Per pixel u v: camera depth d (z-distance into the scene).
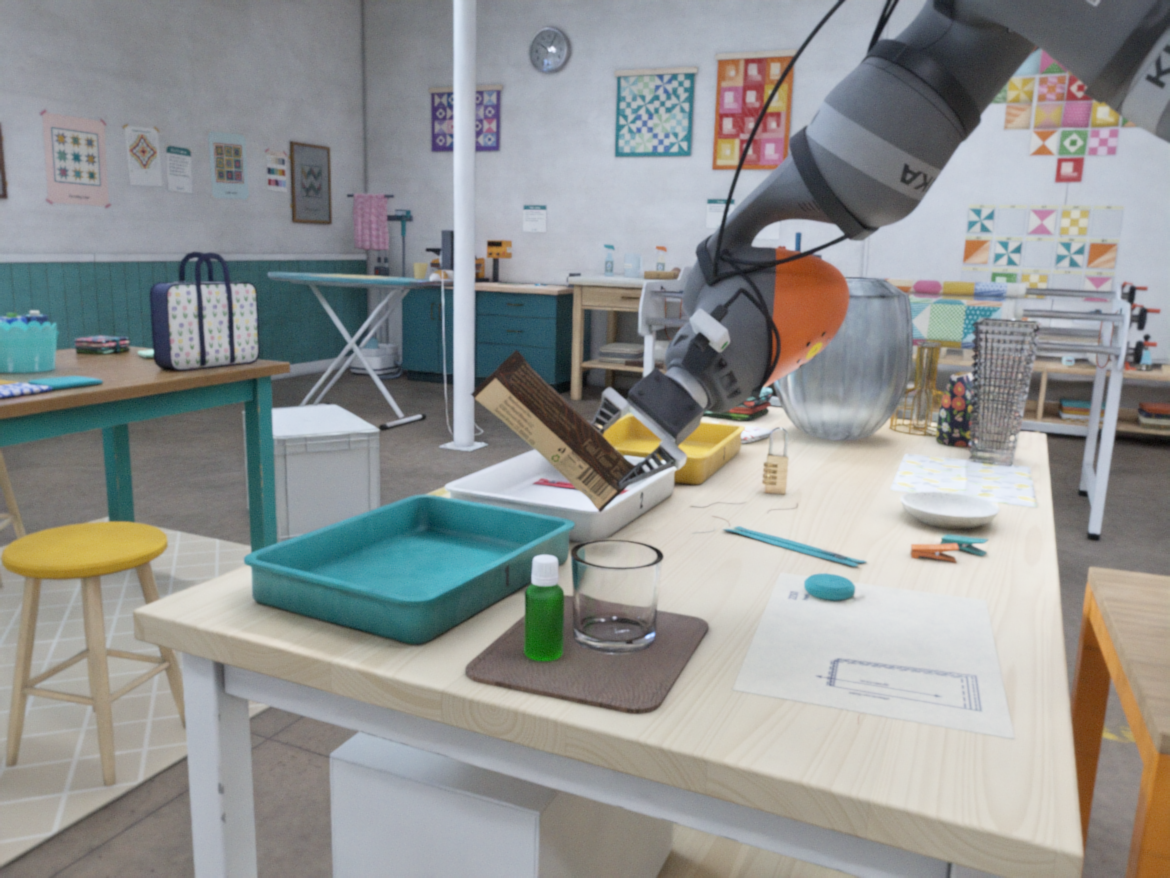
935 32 0.902
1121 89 0.771
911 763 0.665
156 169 6.369
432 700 0.759
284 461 3.487
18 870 1.732
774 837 0.695
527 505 1.147
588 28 7.270
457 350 5.208
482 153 7.834
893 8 0.936
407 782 0.952
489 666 0.788
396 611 0.831
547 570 0.789
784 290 0.974
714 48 6.898
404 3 7.897
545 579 0.789
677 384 0.973
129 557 1.972
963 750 0.685
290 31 7.346
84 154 5.878
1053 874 0.578
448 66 7.827
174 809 1.927
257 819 1.902
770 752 0.675
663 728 0.704
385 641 0.841
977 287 4.415
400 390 7.251
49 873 1.726
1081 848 0.577
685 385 0.965
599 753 0.701
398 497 4.278
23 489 4.233
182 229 6.622
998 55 0.885
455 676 0.778
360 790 0.979
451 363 7.523
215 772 0.925
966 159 6.285
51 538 2.072
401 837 0.968
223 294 2.775
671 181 7.204
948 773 0.654
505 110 7.680
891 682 0.787
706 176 7.085
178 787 2.004
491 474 1.288
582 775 0.757
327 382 7.540
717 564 1.069
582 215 7.556
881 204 0.908
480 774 0.957
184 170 6.579
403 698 0.772
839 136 0.897
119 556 1.970
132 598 3.008
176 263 6.596
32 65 5.519
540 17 7.417
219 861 0.946
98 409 2.408
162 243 6.482
